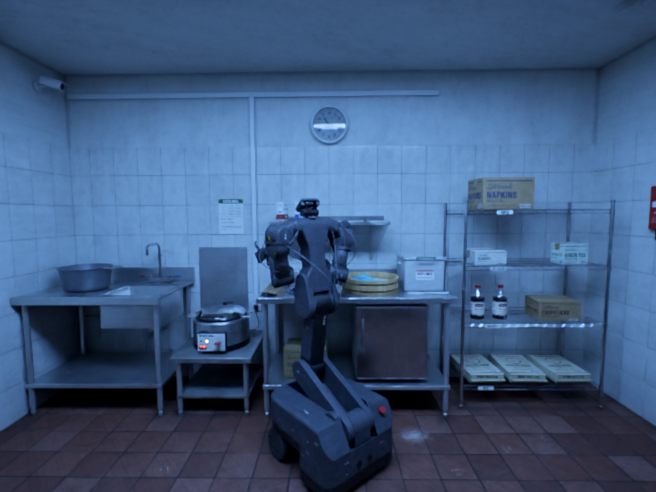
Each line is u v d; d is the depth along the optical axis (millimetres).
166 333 3125
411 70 2893
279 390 2134
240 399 2766
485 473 1962
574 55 2636
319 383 1995
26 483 1908
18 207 2512
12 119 2467
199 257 3055
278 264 1953
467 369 2709
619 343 2680
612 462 2041
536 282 3028
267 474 1964
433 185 2974
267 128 2958
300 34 2304
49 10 2019
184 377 3144
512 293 3040
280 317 3094
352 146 2958
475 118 2921
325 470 1710
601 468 1994
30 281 2609
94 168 3012
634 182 2541
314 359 2104
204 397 2525
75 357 2997
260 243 3042
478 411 2574
